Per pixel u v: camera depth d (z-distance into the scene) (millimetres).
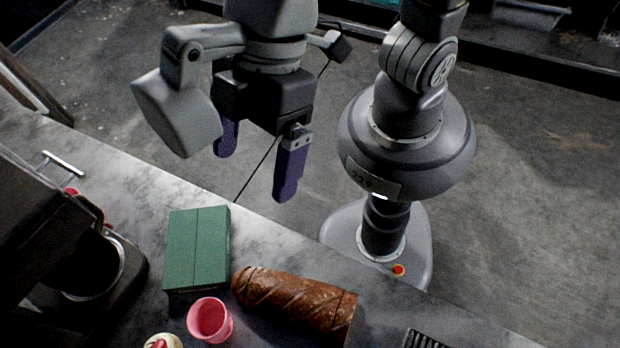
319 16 2535
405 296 797
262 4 290
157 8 2983
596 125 2040
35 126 1160
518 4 2010
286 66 320
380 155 832
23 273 587
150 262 889
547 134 2037
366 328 771
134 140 2273
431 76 652
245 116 337
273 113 323
